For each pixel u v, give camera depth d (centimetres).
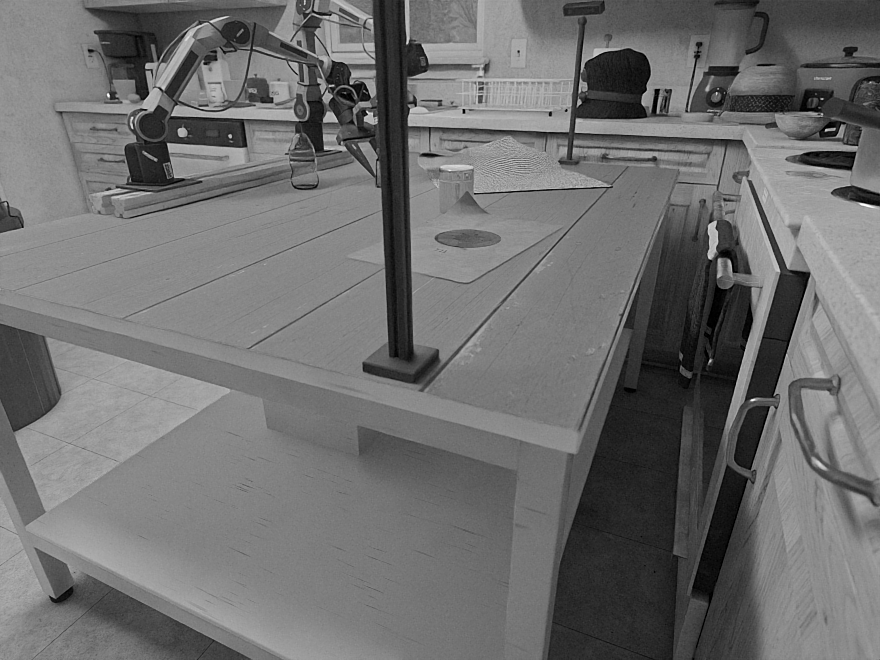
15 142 273.4
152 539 107.9
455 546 106.4
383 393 54.2
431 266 85.2
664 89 200.3
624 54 182.6
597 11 157.6
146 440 174.9
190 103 256.4
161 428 180.8
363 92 146.9
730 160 175.9
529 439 49.0
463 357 58.5
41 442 173.9
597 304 71.7
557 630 115.7
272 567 101.9
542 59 242.3
